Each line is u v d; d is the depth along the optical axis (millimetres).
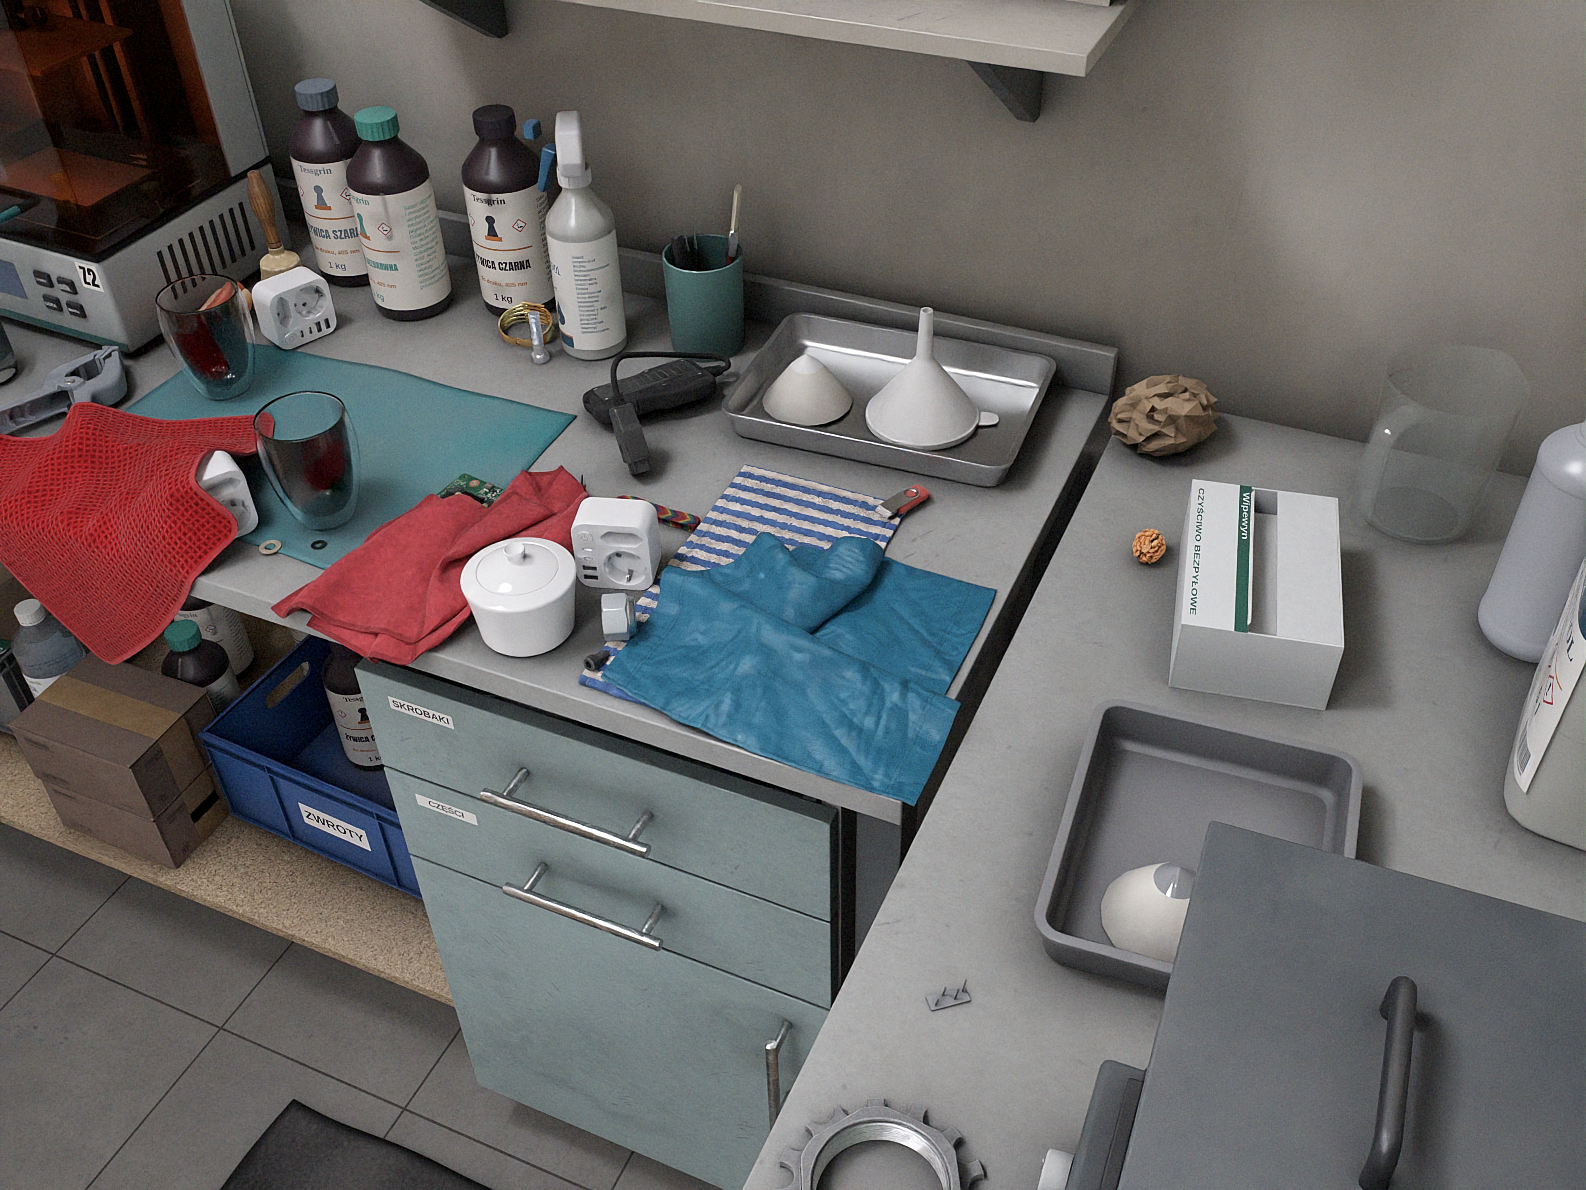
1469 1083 590
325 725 2141
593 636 1273
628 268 1697
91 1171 1848
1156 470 1438
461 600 1280
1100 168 1427
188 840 1976
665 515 1386
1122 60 1355
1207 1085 592
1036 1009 986
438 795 1435
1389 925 648
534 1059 1712
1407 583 1305
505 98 1666
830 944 1313
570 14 1565
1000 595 1303
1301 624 1164
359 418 1531
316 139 1631
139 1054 1972
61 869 2212
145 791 1877
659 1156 1734
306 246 1822
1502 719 1178
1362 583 1306
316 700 2106
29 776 2100
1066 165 1439
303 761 2096
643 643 1255
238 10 1747
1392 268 1369
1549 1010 615
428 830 1485
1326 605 1180
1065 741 1169
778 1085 1429
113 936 2117
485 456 1475
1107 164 1422
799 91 1509
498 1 1579
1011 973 1007
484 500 1408
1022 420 1504
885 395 1483
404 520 1336
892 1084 946
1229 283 1445
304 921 1900
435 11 1633
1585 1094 586
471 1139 1870
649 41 1545
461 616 1269
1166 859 1073
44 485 1429
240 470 1351
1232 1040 607
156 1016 2016
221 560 1361
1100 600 1296
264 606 1325
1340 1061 599
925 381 1454
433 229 1634
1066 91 1394
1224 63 1319
